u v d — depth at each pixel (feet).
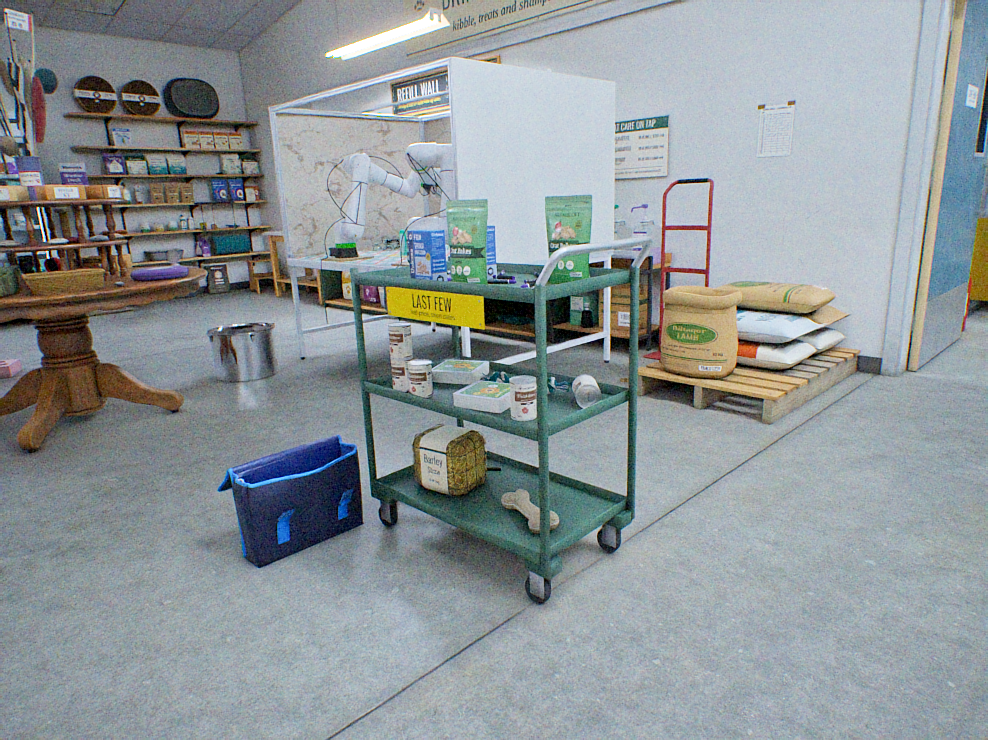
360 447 9.853
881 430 9.703
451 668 5.128
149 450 10.077
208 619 5.862
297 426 10.905
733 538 6.870
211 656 5.375
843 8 11.752
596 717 4.591
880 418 10.199
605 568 6.413
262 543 6.624
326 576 6.467
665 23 14.194
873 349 12.558
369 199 16.368
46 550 7.186
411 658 5.258
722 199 14.091
